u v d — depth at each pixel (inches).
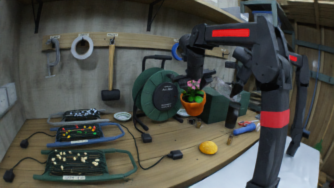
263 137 8.36
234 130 27.33
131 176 15.72
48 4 18.25
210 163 19.14
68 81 26.23
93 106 30.62
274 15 33.99
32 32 18.30
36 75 21.58
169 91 28.34
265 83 8.41
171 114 30.80
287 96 7.61
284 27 53.69
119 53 30.51
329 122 35.27
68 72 25.75
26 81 20.32
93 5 24.05
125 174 14.26
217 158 20.25
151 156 20.20
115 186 13.59
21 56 18.19
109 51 27.49
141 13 30.01
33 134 17.65
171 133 27.27
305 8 29.68
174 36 35.85
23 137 15.75
